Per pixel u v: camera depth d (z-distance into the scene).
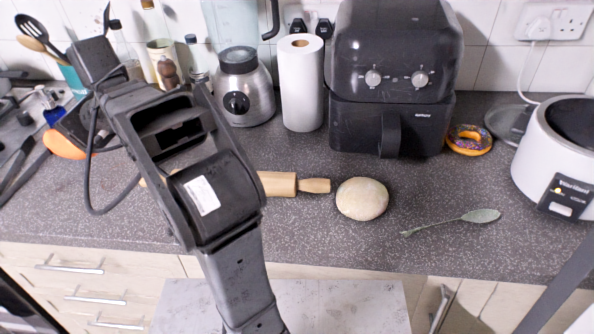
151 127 0.317
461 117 1.025
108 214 0.825
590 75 1.047
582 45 0.996
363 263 0.719
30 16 1.038
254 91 0.967
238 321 0.414
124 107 0.385
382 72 0.748
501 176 0.855
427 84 0.754
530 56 1.031
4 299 1.047
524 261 0.693
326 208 0.808
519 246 0.717
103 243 0.785
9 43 1.208
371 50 0.728
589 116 0.793
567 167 0.681
